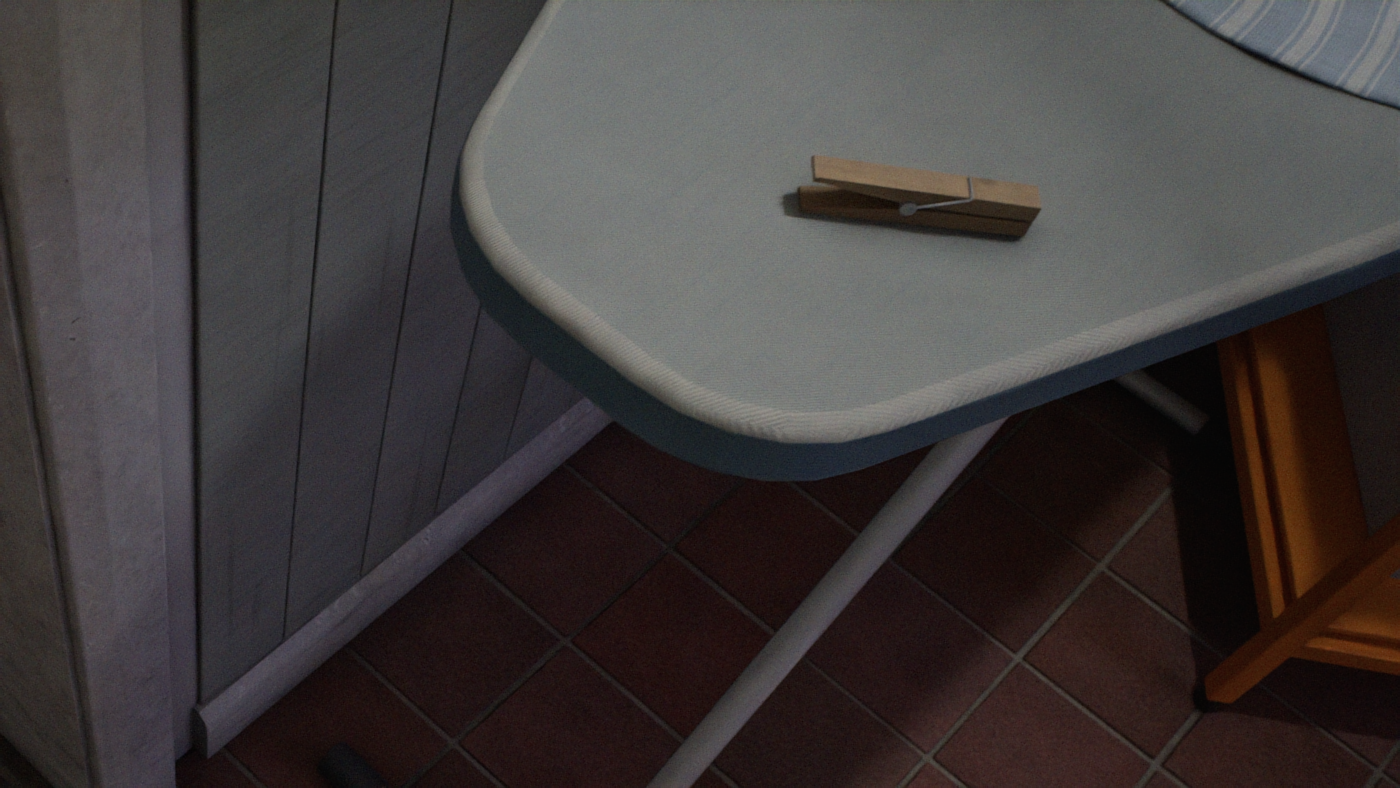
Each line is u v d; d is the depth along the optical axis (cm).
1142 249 51.0
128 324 80.6
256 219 86.0
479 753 139.4
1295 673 151.1
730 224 49.9
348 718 140.0
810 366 47.3
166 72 72.8
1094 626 151.7
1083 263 50.4
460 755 139.2
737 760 141.3
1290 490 142.4
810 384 47.0
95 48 64.9
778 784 140.5
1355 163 53.9
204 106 75.7
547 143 51.0
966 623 150.5
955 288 49.4
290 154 84.1
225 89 76.0
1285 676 150.8
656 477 155.9
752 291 48.6
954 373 47.7
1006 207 49.6
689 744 120.9
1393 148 54.4
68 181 69.5
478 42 90.8
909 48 54.8
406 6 82.8
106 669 108.4
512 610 146.9
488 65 93.5
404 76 87.3
